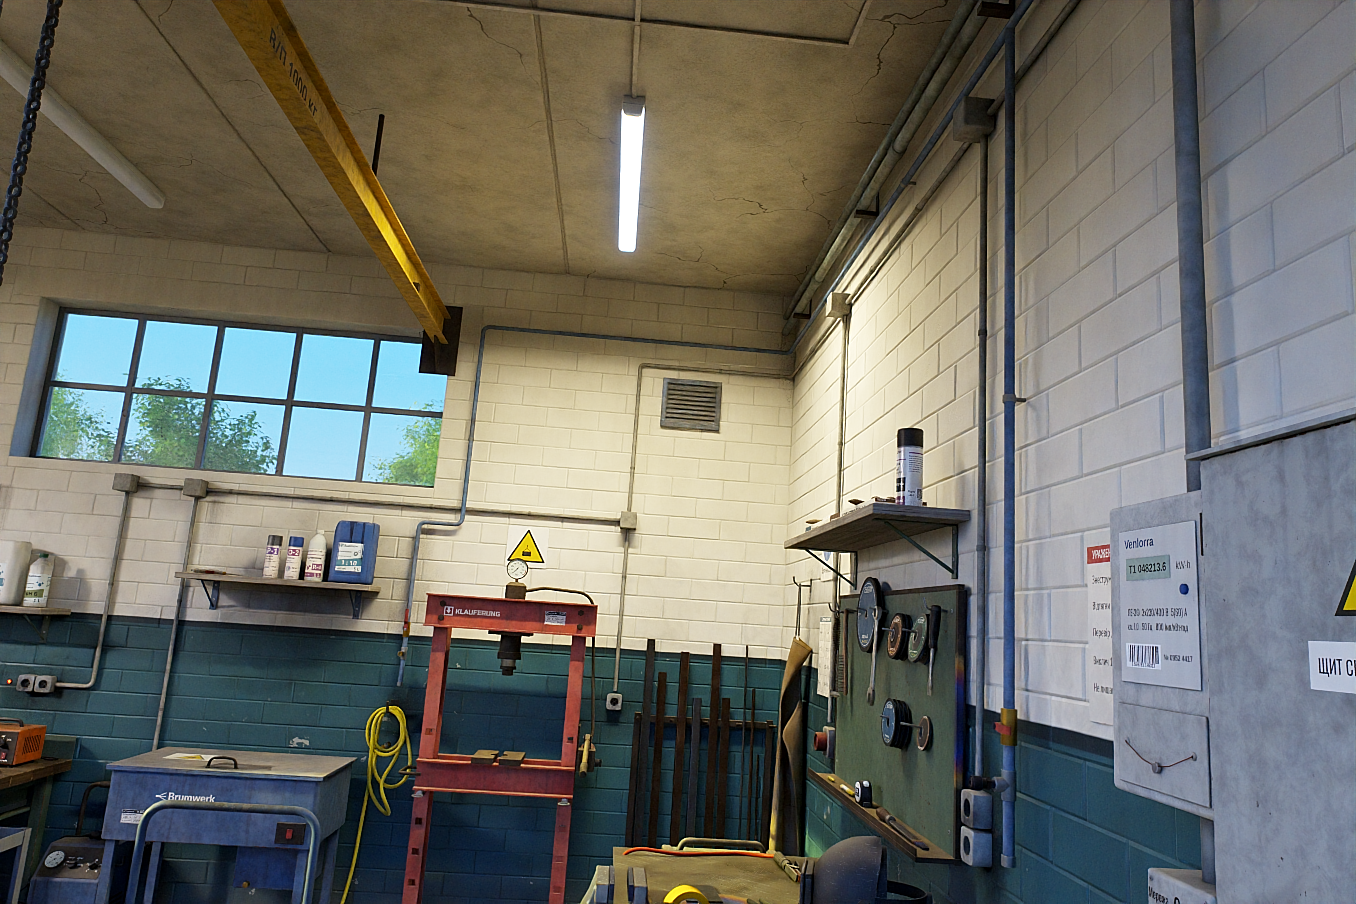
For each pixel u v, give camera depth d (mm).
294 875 3776
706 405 4715
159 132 3586
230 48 2999
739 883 2734
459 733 4358
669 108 3175
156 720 4268
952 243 2526
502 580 4500
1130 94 1646
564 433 4656
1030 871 1788
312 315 4667
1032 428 1935
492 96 3174
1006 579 1896
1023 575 1924
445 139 3489
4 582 4166
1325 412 1126
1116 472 1593
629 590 4536
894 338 3010
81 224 4565
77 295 4596
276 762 3915
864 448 3282
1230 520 1023
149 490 4453
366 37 2891
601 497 4611
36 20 2920
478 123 3357
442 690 4111
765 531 4642
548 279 4796
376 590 4365
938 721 2258
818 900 2003
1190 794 1142
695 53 2859
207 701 4299
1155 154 1552
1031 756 1821
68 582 4348
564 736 4006
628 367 4744
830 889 1986
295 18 2820
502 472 4596
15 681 4253
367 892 4205
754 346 4812
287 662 4357
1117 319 1631
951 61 2449
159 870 3997
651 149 3460
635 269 4658
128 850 4056
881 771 2681
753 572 4599
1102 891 1536
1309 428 910
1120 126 1673
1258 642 964
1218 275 1356
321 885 4193
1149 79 1588
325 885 4012
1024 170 2085
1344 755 841
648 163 3568
